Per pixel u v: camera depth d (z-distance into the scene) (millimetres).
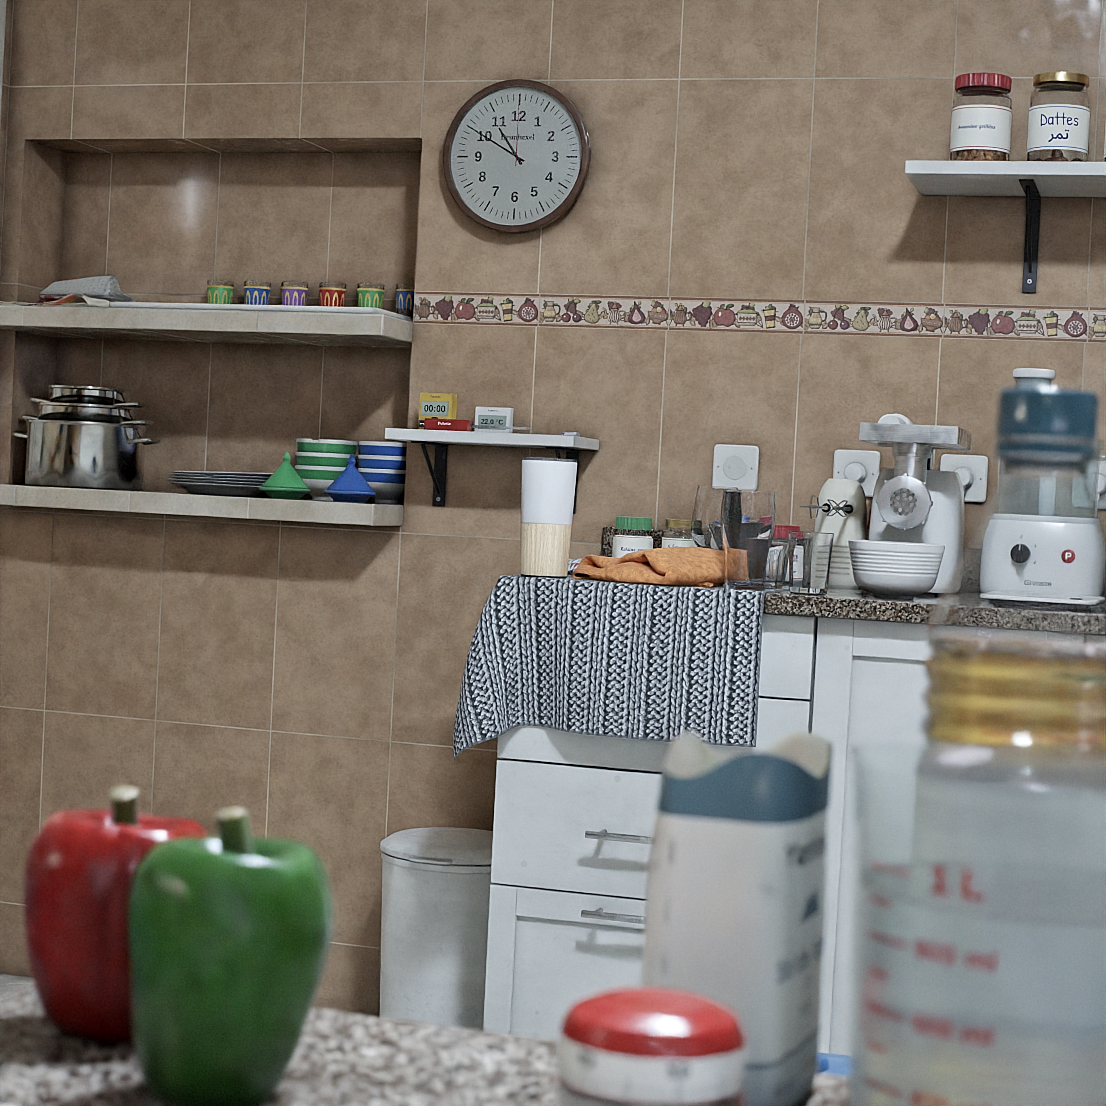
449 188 3945
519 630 3308
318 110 4065
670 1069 673
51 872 832
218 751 4142
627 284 3891
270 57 4093
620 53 3890
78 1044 839
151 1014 756
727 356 3838
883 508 3340
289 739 4097
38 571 4253
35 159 4296
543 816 3329
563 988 3332
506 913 3349
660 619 3229
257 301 4225
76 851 832
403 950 3704
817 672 3201
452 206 3988
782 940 767
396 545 4028
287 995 758
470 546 3985
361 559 4049
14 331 4263
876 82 3754
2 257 4270
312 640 4081
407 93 4012
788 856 771
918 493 3324
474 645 3296
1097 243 3646
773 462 3816
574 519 3925
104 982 831
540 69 3935
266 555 4107
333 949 4076
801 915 784
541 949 3341
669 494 3872
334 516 3903
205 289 4325
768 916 761
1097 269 3647
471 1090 804
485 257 3970
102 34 4199
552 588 3286
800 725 3209
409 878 3692
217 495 4059
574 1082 687
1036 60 3672
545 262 3936
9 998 906
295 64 4078
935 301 3728
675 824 772
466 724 3274
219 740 4141
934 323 3729
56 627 4243
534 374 3945
